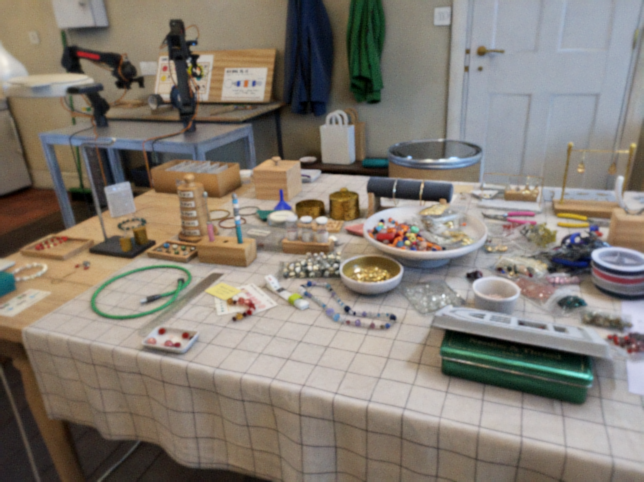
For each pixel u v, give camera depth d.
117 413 0.803
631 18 2.330
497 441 0.553
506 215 1.145
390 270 0.896
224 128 2.507
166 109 2.897
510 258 0.927
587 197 1.240
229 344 0.739
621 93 2.463
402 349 0.708
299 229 1.144
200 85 3.118
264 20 2.959
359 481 0.664
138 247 1.067
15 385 1.836
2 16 3.653
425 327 0.755
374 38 2.686
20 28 3.638
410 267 0.941
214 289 0.896
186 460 0.759
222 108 2.746
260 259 1.006
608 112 2.516
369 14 2.596
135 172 3.347
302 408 0.640
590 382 0.572
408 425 0.589
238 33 3.051
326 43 2.824
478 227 0.962
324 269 0.909
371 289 0.820
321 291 0.873
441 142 2.302
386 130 2.961
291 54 2.786
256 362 0.696
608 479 0.519
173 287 0.913
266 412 0.678
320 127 2.864
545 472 0.546
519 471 0.562
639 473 0.506
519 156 2.765
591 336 0.630
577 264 0.868
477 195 1.279
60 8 3.287
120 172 3.122
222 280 0.929
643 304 0.784
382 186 1.144
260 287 0.897
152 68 3.362
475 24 2.570
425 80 2.767
